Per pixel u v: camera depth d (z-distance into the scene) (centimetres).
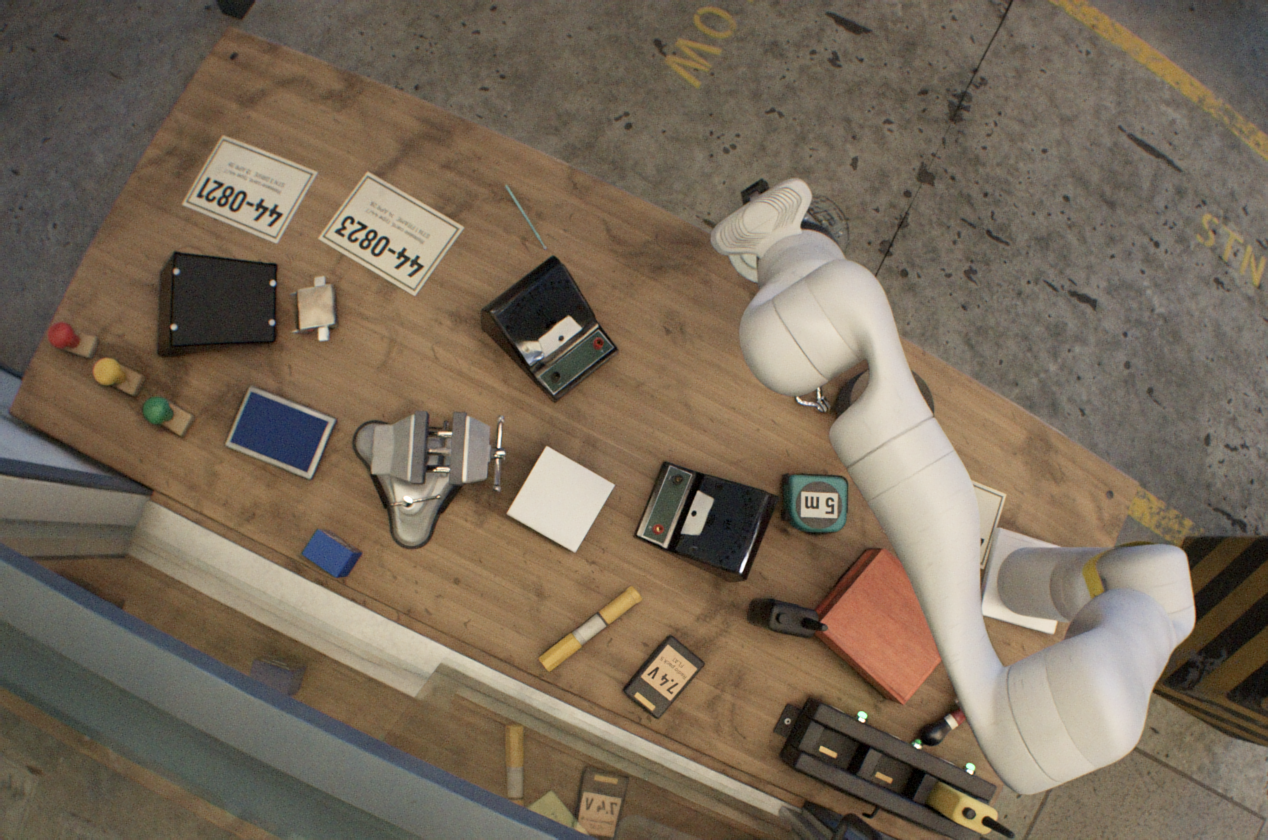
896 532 66.2
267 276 110.1
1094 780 236.1
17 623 49.0
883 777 127.8
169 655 50.7
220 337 106.9
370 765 52.9
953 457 65.2
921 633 122.5
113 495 100.6
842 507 122.3
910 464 64.1
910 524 65.1
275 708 51.9
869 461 65.1
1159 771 239.2
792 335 64.6
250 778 51.8
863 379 119.5
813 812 123.7
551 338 114.0
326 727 53.3
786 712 126.4
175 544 112.5
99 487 95.8
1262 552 202.3
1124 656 67.0
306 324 111.3
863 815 128.8
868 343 63.5
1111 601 80.6
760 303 69.5
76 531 94.6
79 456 112.6
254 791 51.9
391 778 53.1
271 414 112.7
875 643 121.7
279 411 112.9
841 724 122.3
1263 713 188.2
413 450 102.1
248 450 112.8
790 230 77.7
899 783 128.3
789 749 124.1
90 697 50.0
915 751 124.2
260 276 109.5
